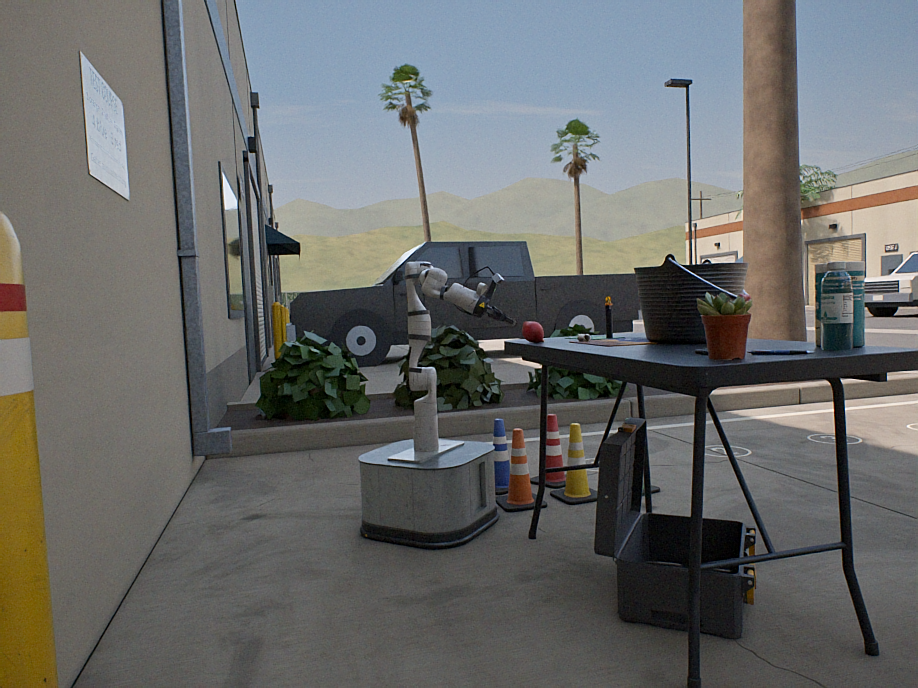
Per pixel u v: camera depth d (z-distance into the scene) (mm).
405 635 1762
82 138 1927
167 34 3400
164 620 1907
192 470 3533
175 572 2261
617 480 1760
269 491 3235
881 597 1864
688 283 1850
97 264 2004
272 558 2353
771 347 1671
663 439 4036
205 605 1995
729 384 1327
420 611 1897
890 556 2145
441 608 1910
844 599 1862
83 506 1748
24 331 980
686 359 1452
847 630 1692
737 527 2053
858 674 1498
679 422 4554
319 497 3095
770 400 5012
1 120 1375
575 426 2893
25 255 1460
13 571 945
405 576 2148
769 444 3787
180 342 3392
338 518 2773
